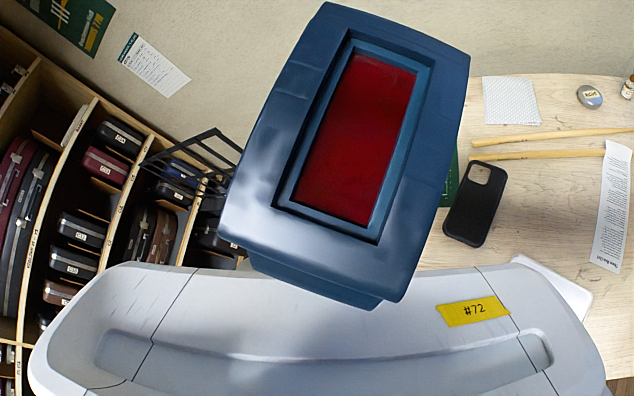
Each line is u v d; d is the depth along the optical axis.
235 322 0.066
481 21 0.397
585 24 0.270
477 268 0.091
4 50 0.312
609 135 0.283
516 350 0.056
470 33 0.436
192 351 0.056
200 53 0.615
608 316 0.208
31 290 0.662
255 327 0.065
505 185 0.375
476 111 0.451
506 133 0.403
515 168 0.374
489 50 0.459
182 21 0.496
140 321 0.059
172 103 0.868
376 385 0.052
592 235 0.266
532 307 0.067
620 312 0.197
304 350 0.059
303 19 0.496
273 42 0.571
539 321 0.061
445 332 0.063
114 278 0.073
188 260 1.698
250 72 0.687
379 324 0.068
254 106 0.849
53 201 0.841
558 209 0.313
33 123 0.675
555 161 0.337
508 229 0.349
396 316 0.070
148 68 0.666
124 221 1.120
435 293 0.079
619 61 0.285
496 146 0.406
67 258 0.652
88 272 0.736
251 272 0.089
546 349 0.053
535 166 0.356
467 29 0.429
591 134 0.302
